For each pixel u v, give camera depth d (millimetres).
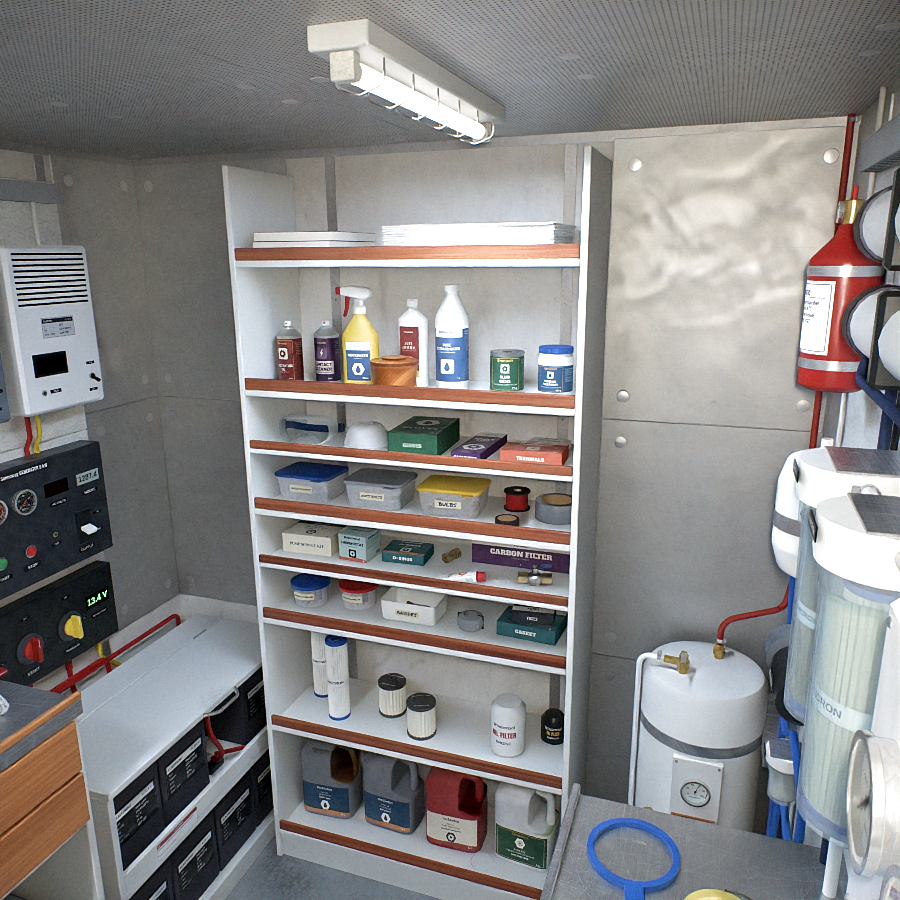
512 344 1977
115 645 2314
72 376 1928
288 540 2118
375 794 2251
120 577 2304
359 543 2033
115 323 2206
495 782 2335
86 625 2116
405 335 1918
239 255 1843
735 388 1815
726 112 1547
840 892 1062
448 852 2183
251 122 1616
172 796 1969
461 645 1903
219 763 2190
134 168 2224
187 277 2255
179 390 2366
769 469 1834
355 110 1493
